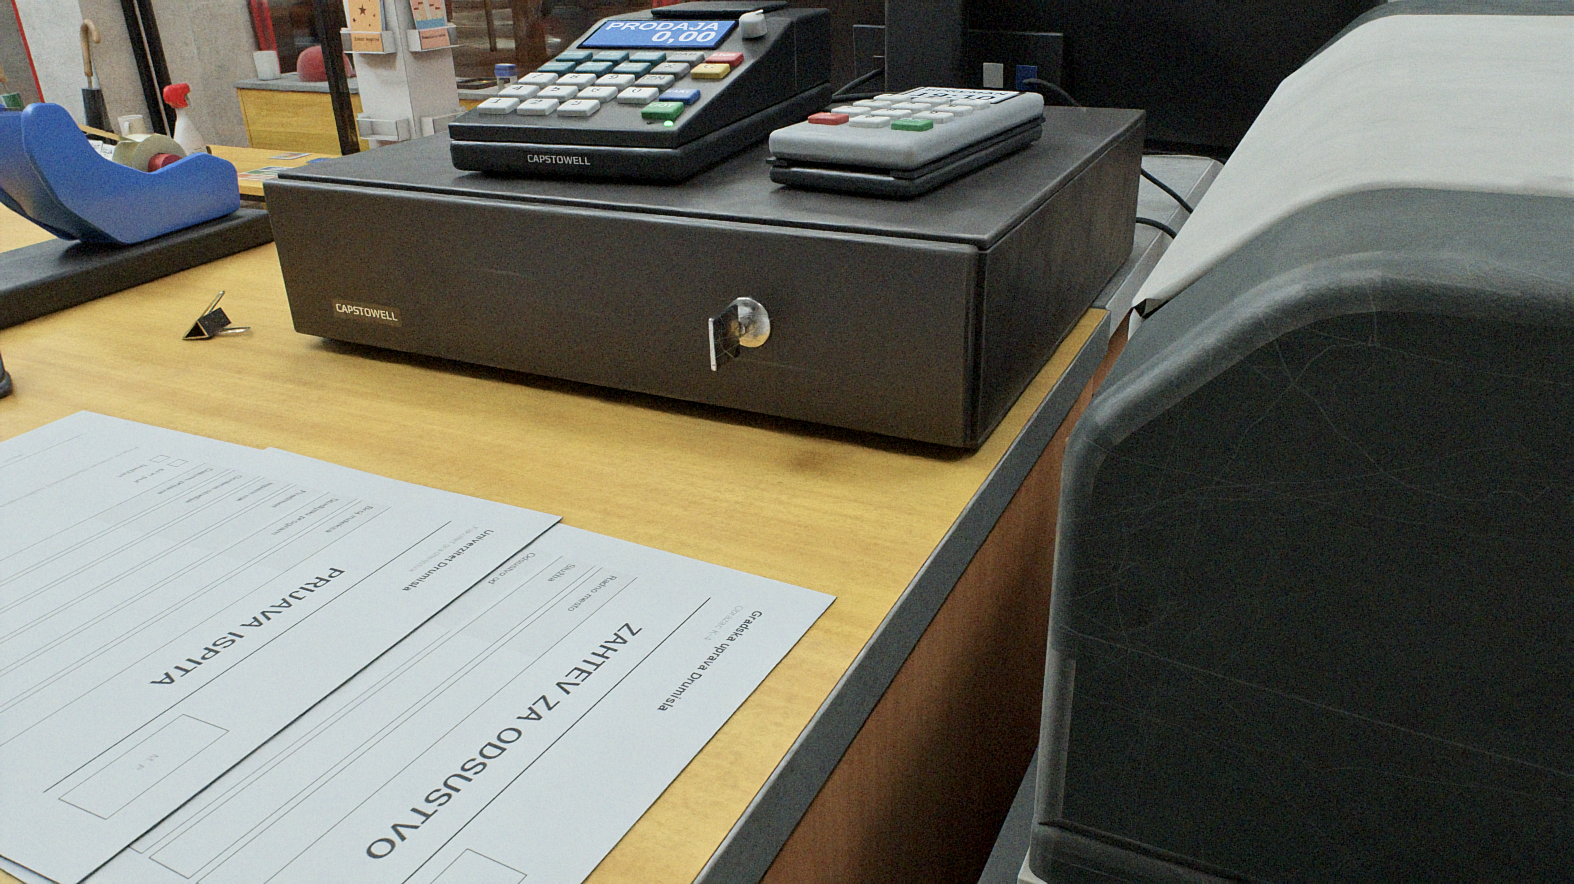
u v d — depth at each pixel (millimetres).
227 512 468
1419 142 203
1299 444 149
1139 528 164
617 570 419
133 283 778
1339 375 143
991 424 513
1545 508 139
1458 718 154
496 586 411
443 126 3077
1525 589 144
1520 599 144
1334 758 164
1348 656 157
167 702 352
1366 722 160
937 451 507
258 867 290
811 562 422
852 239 472
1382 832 166
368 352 647
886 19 884
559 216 534
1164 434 157
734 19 692
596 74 634
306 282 630
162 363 639
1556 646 145
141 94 4132
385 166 630
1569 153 190
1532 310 132
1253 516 156
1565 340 131
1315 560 154
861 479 484
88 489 491
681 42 668
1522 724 150
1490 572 145
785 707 345
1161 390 156
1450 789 158
